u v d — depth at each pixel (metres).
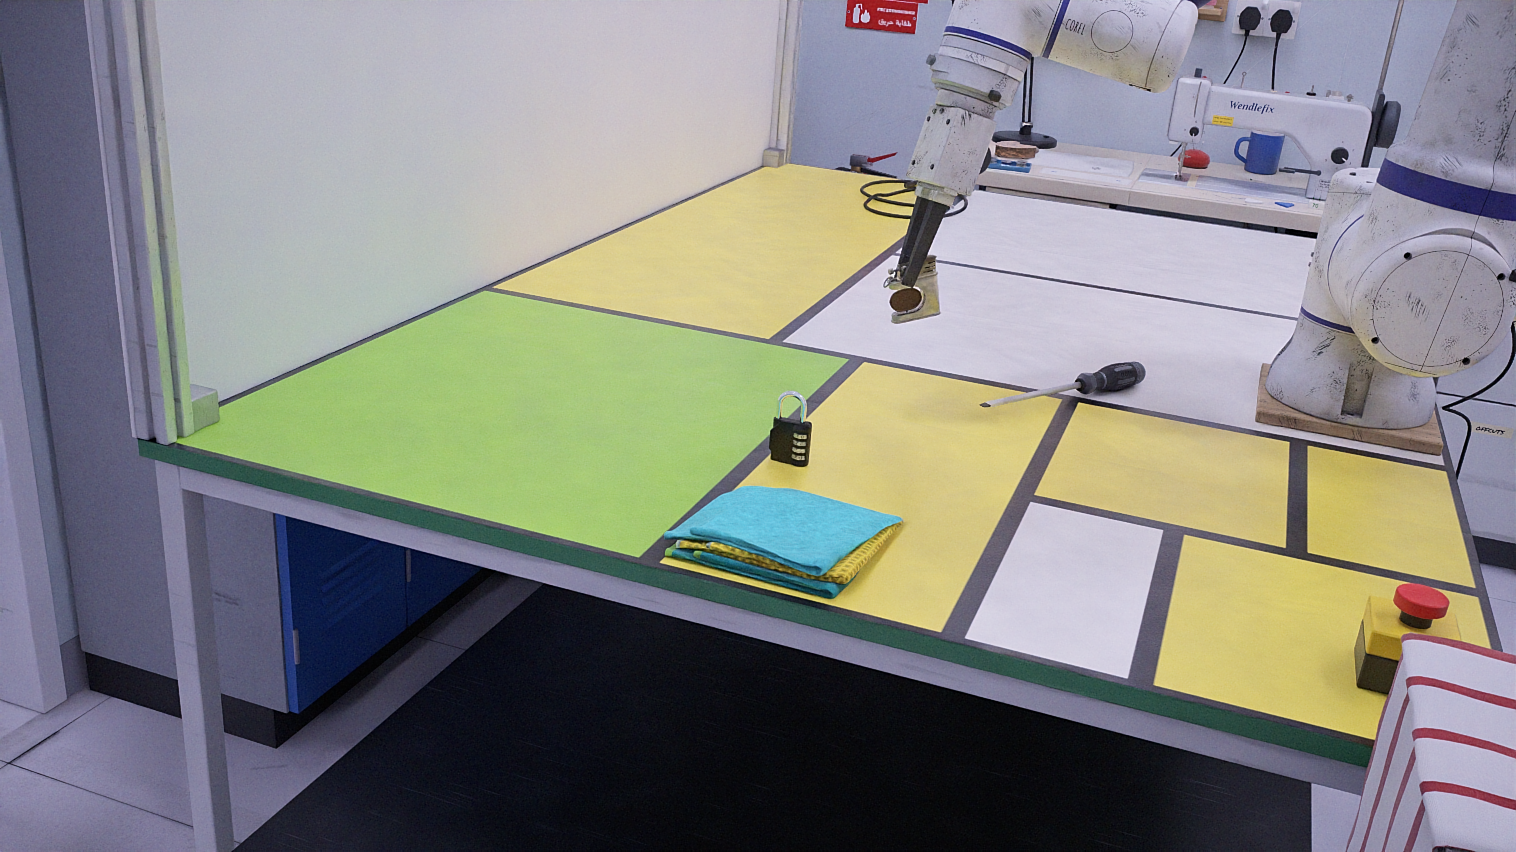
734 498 1.320
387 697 2.323
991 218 2.652
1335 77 3.345
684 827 1.708
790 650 2.123
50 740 2.147
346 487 1.318
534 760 1.814
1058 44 1.448
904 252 1.547
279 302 1.558
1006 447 1.539
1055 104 3.600
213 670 1.513
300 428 1.444
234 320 1.493
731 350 1.789
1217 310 2.145
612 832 1.689
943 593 1.204
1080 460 1.519
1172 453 1.559
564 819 1.706
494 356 1.700
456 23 1.778
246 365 1.526
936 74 1.481
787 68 2.926
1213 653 1.140
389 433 1.449
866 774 1.838
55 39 1.839
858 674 2.072
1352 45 3.309
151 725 2.202
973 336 1.923
